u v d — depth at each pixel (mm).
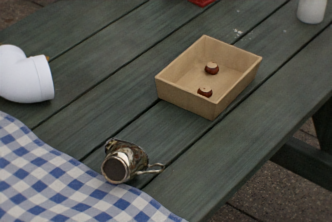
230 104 1777
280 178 2690
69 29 1980
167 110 1746
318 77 1882
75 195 1519
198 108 1723
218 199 1536
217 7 2109
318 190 2654
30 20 2556
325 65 1924
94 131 1675
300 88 1842
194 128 1703
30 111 1714
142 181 1563
